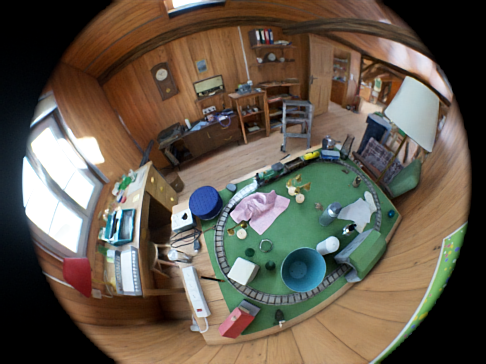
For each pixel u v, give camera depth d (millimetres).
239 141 2426
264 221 650
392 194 652
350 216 555
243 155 2137
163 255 1231
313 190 713
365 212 525
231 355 157
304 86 2195
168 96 1411
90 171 668
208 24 825
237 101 1674
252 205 688
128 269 469
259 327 310
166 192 1415
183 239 643
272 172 750
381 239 314
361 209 546
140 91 1194
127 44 449
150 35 571
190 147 1916
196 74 1439
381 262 297
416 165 444
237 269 349
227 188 816
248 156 2097
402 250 206
